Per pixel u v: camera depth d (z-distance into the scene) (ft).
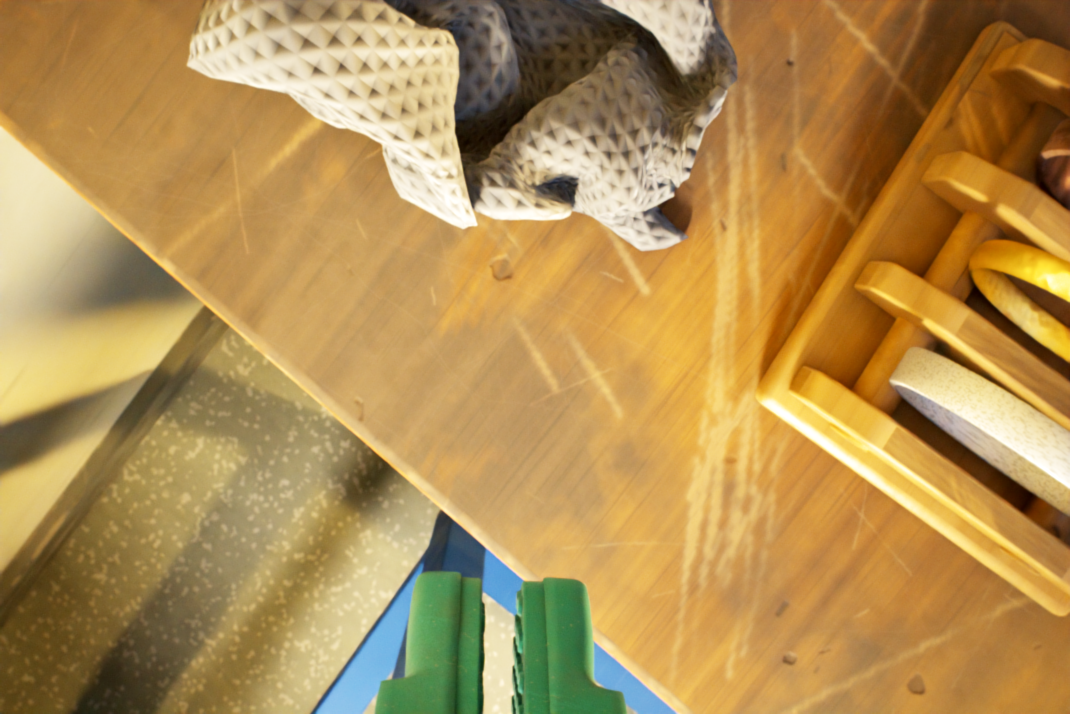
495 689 4.124
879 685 1.105
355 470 4.048
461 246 1.061
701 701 1.102
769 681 1.102
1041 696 1.111
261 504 4.049
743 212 1.066
